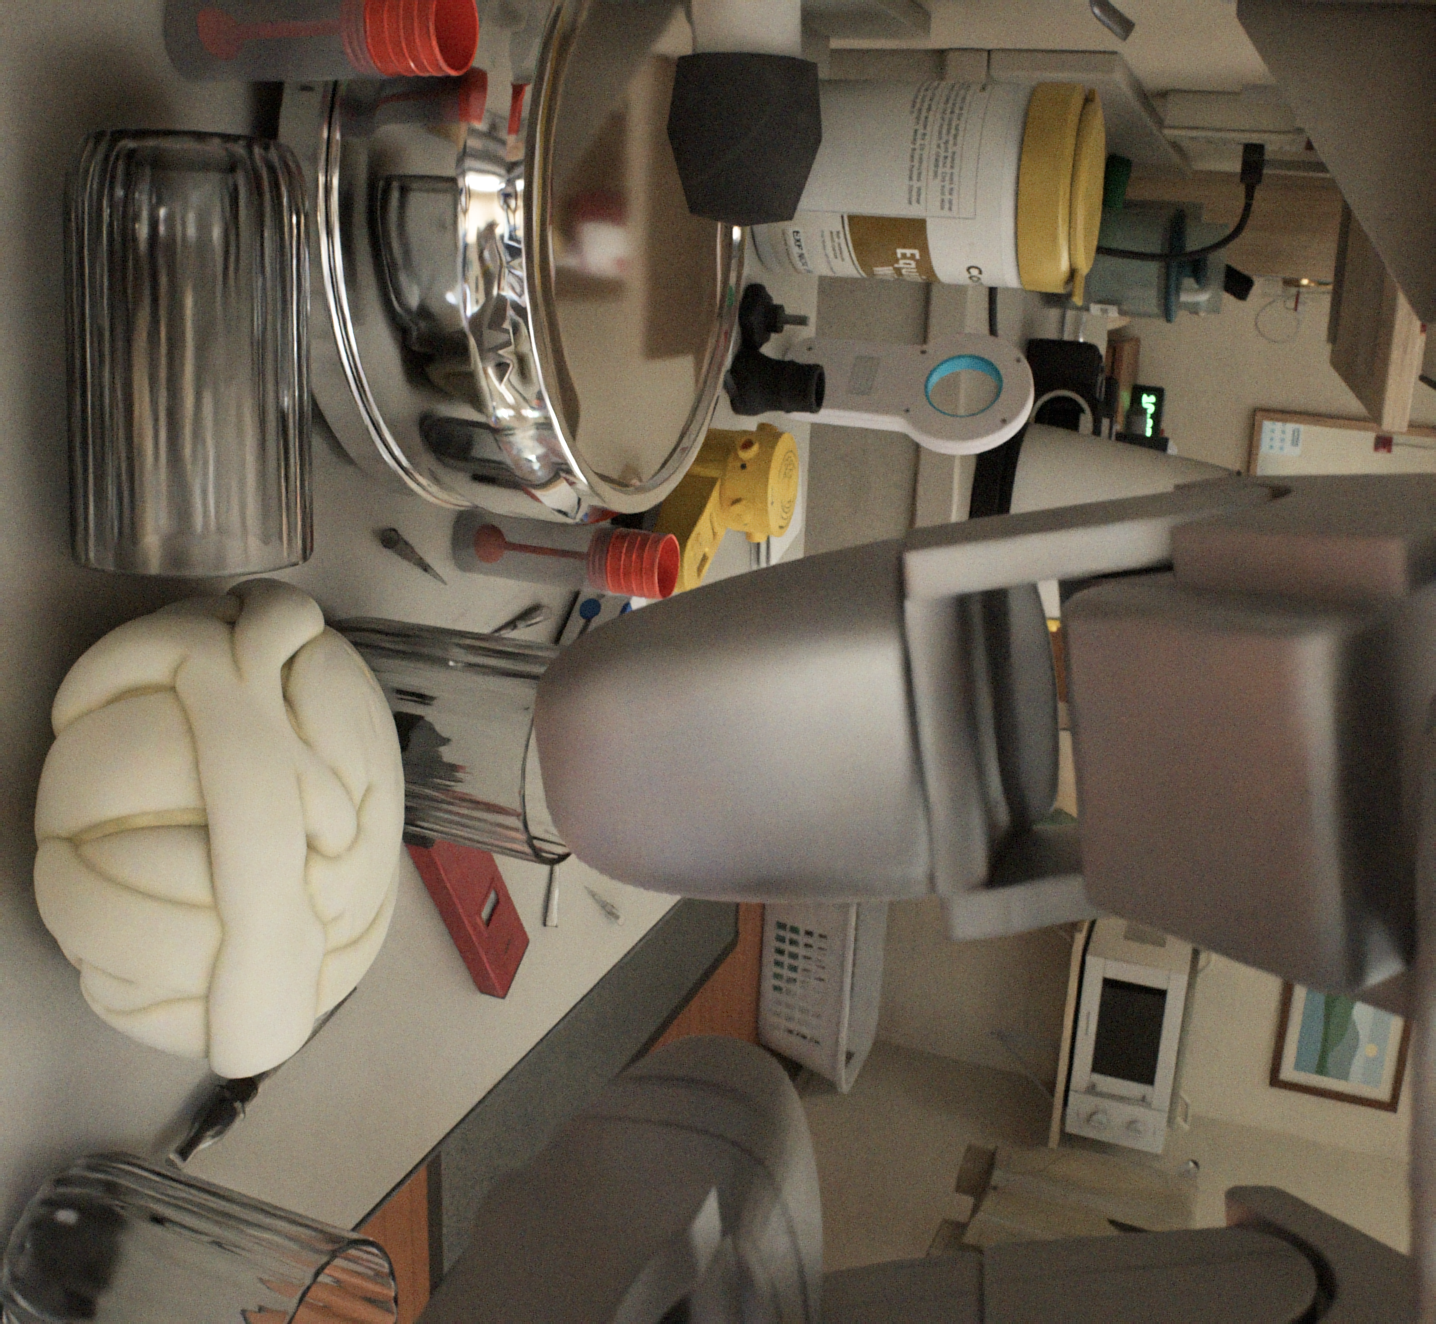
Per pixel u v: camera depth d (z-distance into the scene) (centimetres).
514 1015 68.2
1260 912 8.2
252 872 35.2
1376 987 8.2
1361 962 7.7
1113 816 9.2
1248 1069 383.7
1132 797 9.0
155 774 34.9
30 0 34.7
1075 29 94.8
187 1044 37.1
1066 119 76.9
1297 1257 11.2
